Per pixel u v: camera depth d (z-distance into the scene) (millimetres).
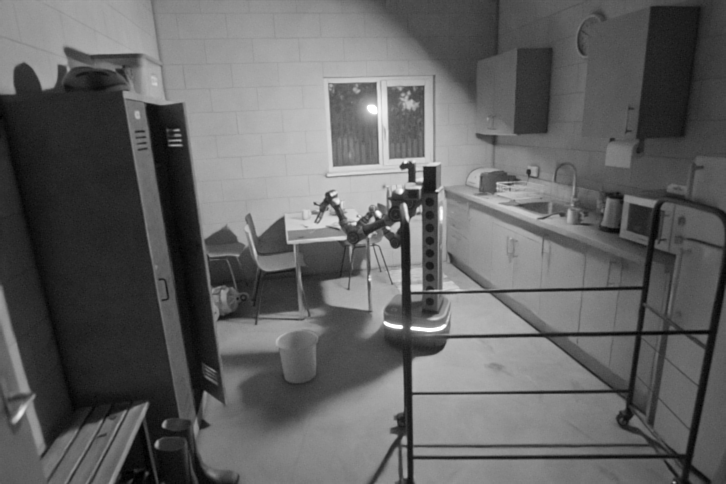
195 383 2728
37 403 1744
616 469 2084
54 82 2113
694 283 1941
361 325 3703
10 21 1784
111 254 1878
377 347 3329
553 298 3148
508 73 3947
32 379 1726
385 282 4672
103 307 1927
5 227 1644
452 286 4467
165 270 2121
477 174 4806
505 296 3993
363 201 4902
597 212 3307
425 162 4980
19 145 1710
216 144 4466
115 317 1948
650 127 2600
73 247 1842
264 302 4276
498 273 3948
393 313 3291
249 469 2186
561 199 3880
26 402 1037
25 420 1139
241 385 2909
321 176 4746
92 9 2652
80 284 1885
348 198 4862
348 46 4466
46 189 1767
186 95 4301
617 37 2666
